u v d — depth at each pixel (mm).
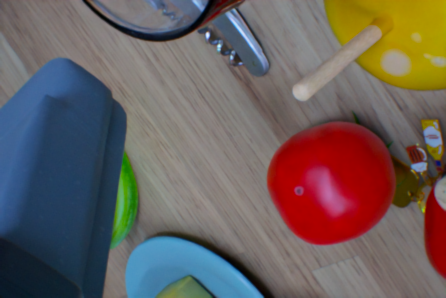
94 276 93
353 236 433
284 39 471
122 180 603
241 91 509
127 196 609
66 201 96
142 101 568
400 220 484
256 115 512
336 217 420
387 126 458
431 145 444
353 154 423
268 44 480
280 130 506
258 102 506
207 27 497
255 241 568
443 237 387
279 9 463
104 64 573
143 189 614
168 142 572
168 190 597
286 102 492
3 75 650
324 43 456
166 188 597
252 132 520
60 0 568
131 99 573
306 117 489
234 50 490
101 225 99
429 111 437
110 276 697
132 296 660
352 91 460
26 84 127
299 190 424
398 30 332
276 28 471
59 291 84
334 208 418
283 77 485
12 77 644
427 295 499
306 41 463
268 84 494
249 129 521
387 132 460
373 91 452
